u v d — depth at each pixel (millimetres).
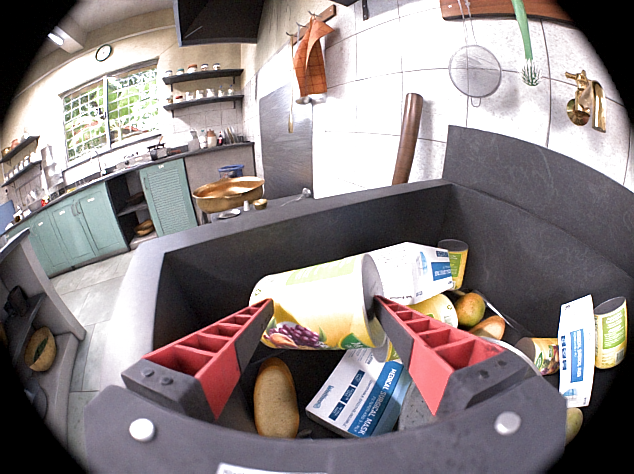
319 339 129
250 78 1563
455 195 389
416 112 400
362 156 678
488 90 250
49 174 724
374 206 268
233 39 1101
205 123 1946
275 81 1108
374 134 597
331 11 476
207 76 1615
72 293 843
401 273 204
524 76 140
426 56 333
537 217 226
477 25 176
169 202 1632
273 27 913
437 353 56
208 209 1051
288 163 1241
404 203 306
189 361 59
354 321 115
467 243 387
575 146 123
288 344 146
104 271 1202
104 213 1232
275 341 149
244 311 113
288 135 1138
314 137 908
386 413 154
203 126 1950
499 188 300
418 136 463
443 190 374
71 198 920
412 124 415
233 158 1836
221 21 905
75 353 443
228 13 865
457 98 325
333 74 650
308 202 247
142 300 94
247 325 90
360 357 227
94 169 1307
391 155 566
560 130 143
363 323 113
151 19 827
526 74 130
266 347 276
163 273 128
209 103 1855
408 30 326
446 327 72
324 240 244
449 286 279
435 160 443
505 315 304
